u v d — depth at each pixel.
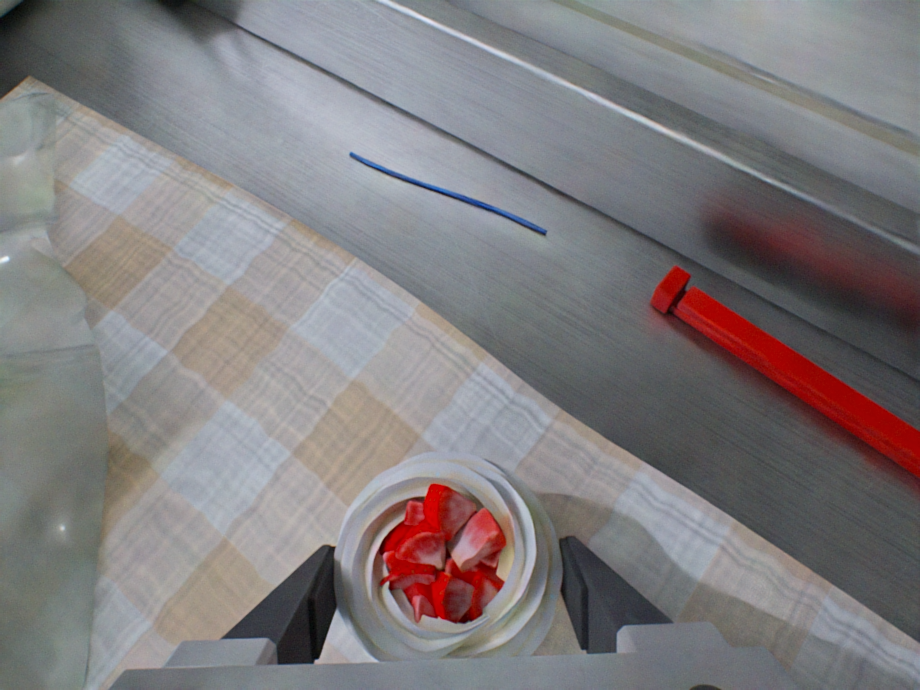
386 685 0.103
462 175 0.291
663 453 0.232
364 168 0.297
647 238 0.271
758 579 0.211
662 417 0.238
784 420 0.234
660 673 0.103
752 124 0.227
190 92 0.326
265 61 0.332
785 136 0.222
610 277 0.264
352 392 0.249
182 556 0.227
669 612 0.209
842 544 0.215
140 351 0.263
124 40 0.347
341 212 0.287
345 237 0.281
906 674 0.197
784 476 0.226
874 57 0.184
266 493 0.235
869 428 0.221
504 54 0.239
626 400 0.241
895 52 0.179
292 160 0.302
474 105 0.272
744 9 0.196
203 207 0.292
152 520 0.233
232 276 0.275
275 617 0.144
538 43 0.240
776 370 0.234
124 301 0.274
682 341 0.250
